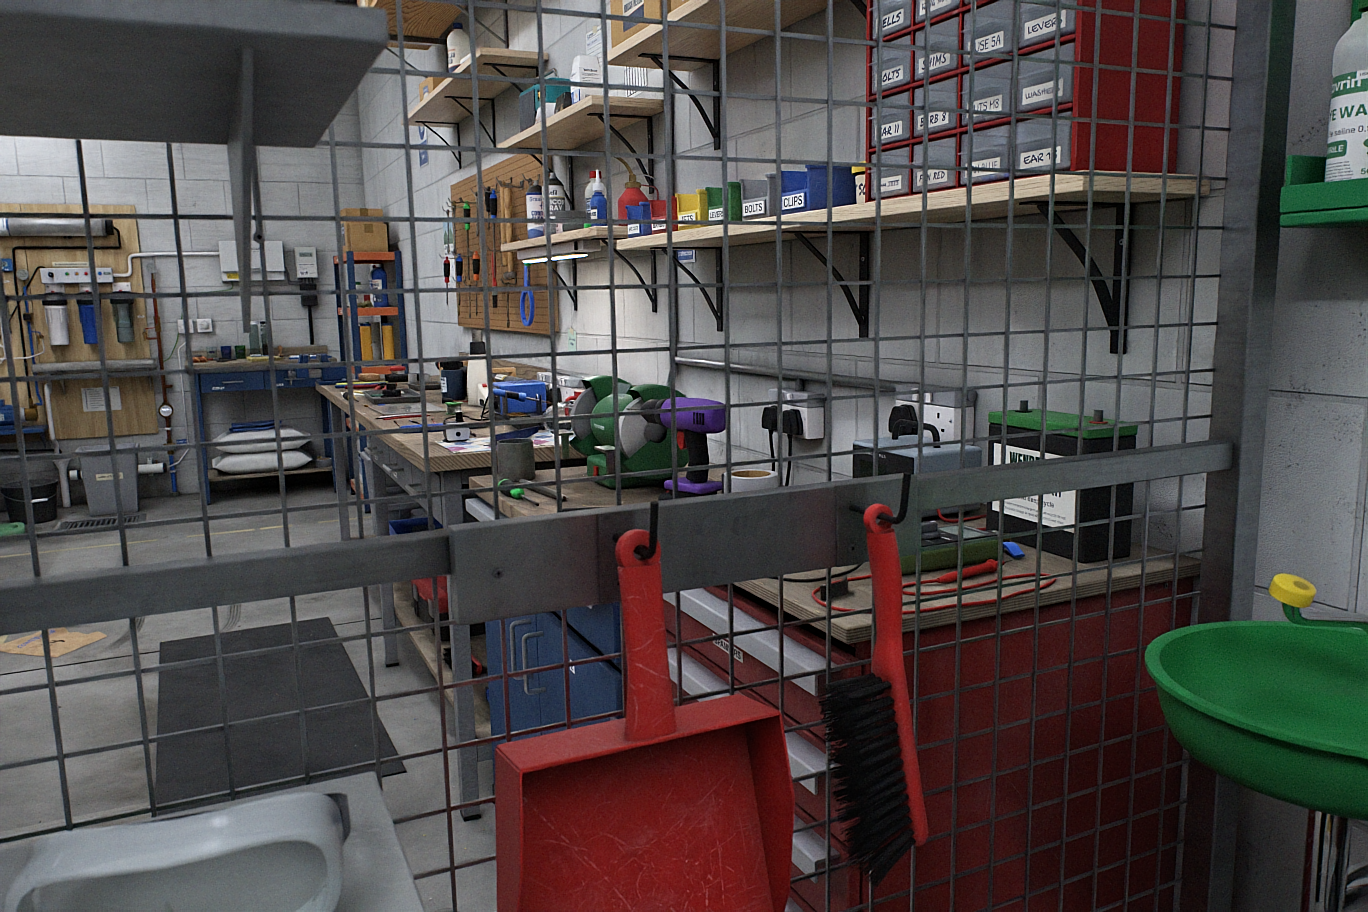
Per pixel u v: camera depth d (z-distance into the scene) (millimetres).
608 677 1577
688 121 2362
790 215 1615
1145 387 1271
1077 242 1235
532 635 1878
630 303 2779
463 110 4053
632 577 706
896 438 1547
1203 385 1196
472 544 710
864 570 1197
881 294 1748
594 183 2451
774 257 2062
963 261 1553
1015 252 1453
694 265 2399
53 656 3636
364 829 637
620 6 2145
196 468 6701
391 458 2972
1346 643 954
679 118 2403
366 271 6987
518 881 676
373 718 750
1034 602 1099
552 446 2372
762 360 2144
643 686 708
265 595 683
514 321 3749
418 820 2449
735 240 1982
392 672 3421
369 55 404
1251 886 1196
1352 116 936
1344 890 859
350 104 6798
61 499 6395
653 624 711
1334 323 1051
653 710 712
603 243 2801
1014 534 1001
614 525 751
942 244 1594
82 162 626
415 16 4038
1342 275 1040
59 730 663
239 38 374
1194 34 1167
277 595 686
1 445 6219
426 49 4578
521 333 3764
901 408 1619
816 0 1765
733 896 807
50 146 6117
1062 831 1087
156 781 2665
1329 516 1074
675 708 786
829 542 839
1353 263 1029
